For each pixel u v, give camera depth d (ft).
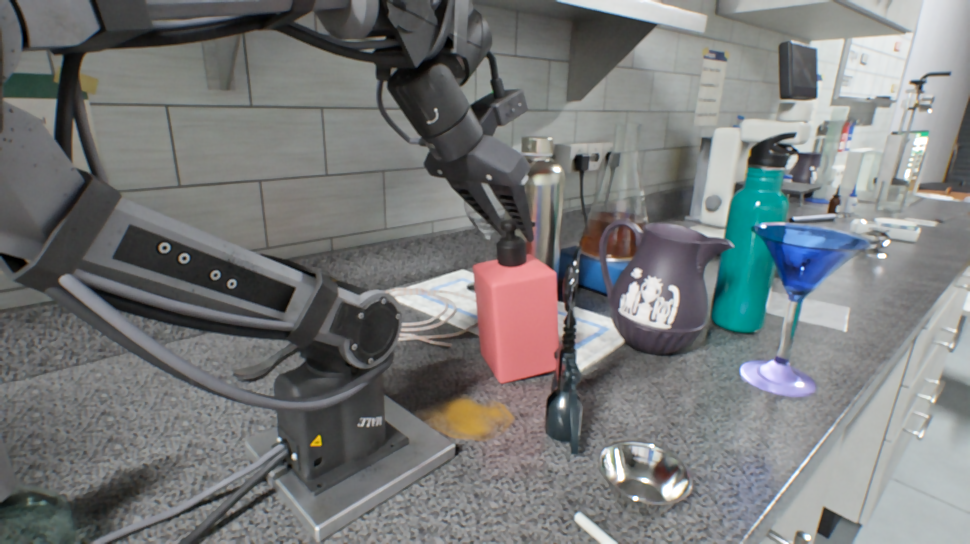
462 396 1.815
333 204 2.590
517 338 1.852
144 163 2.016
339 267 2.621
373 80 2.570
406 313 2.518
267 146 2.307
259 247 2.395
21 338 1.842
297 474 1.336
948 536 4.943
